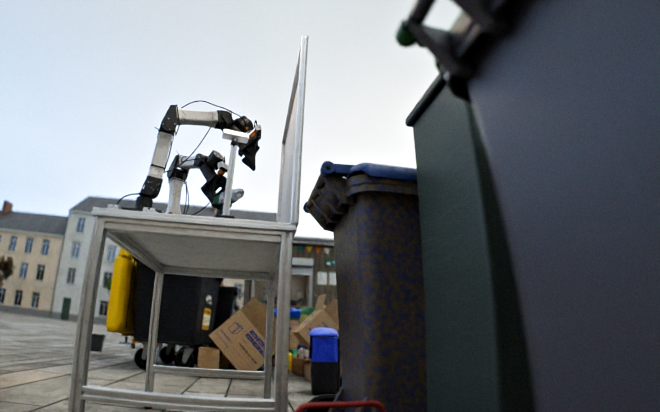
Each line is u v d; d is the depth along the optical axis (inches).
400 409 37.71
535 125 17.00
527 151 17.61
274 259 58.23
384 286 41.08
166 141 55.10
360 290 42.06
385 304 40.56
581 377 13.31
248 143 60.30
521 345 25.36
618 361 11.71
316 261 327.31
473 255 29.21
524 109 17.77
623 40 11.78
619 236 12.23
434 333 34.10
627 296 11.68
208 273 74.88
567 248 14.84
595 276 13.23
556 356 14.85
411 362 39.39
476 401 26.02
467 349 28.36
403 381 38.63
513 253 18.70
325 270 326.57
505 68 19.18
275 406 39.15
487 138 21.15
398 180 43.45
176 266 73.30
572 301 14.32
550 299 15.62
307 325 130.62
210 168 64.84
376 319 40.06
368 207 43.45
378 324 39.91
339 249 52.08
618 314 11.98
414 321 40.73
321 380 94.75
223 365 138.06
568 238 14.82
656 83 10.61
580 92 14.11
